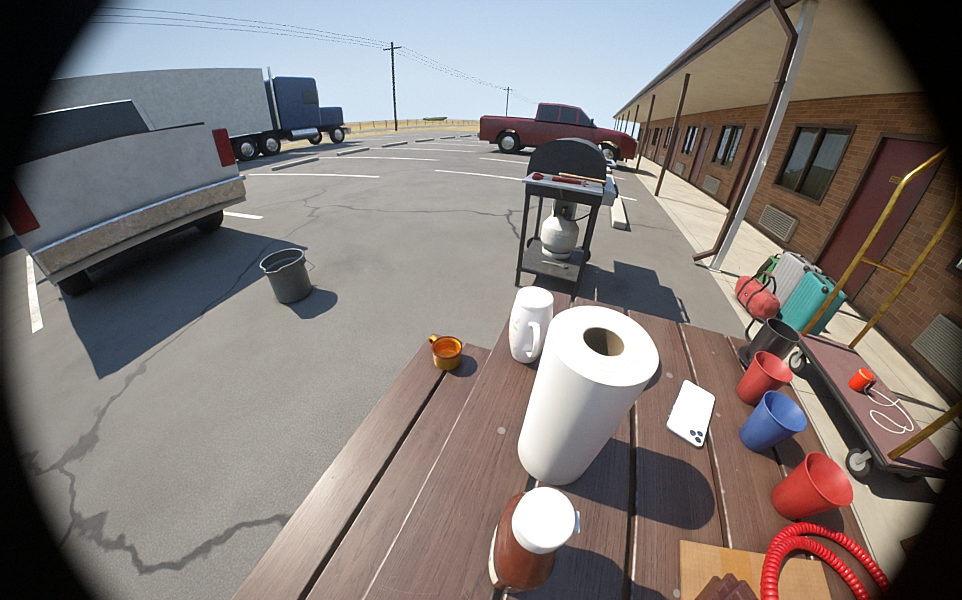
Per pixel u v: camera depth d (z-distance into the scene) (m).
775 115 1.695
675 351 0.578
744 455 0.368
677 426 0.415
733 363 0.547
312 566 0.423
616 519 0.310
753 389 0.434
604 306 0.710
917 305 1.522
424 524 0.304
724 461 0.364
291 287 1.764
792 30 1.299
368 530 0.498
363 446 0.656
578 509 0.324
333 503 0.533
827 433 1.057
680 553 0.266
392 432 0.697
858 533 0.233
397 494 0.569
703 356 0.566
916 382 1.286
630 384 0.216
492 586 0.251
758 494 0.313
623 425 0.429
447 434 0.705
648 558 0.268
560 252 2.173
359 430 0.691
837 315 2.083
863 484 0.801
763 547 0.254
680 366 0.540
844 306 2.259
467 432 0.415
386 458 0.637
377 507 0.540
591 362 0.235
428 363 0.905
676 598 0.227
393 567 0.260
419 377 0.855
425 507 0.321
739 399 0.464
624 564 0.266
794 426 0.334
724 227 2.402
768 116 1.730
